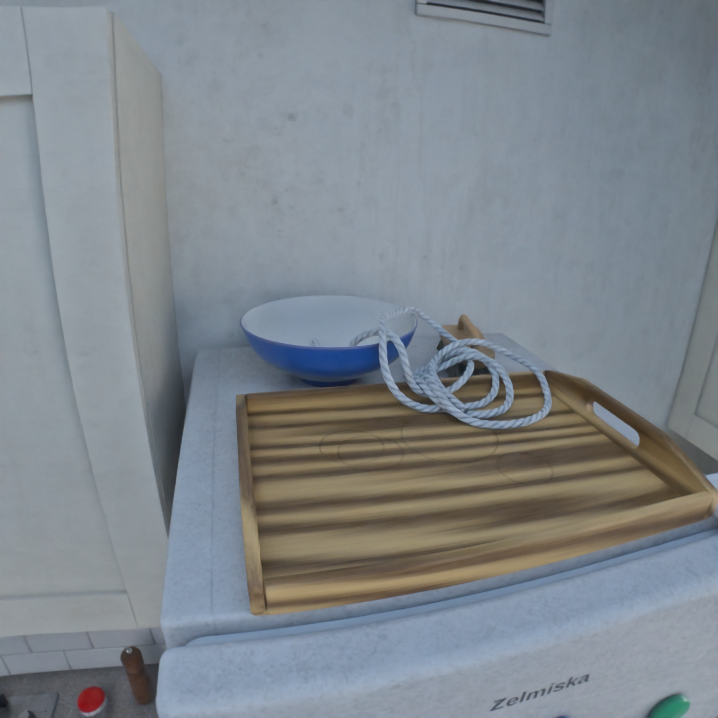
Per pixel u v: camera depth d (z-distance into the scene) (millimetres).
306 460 487
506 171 813
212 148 706
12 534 521
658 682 374
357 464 481
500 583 358
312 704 271
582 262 911
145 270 536
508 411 587
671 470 431
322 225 786
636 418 479
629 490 432
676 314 1015
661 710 385
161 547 560
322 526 396
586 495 428
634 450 483
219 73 666
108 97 377
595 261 917
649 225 913
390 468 475
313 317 772
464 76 737
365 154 757
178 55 643
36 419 478
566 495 430
